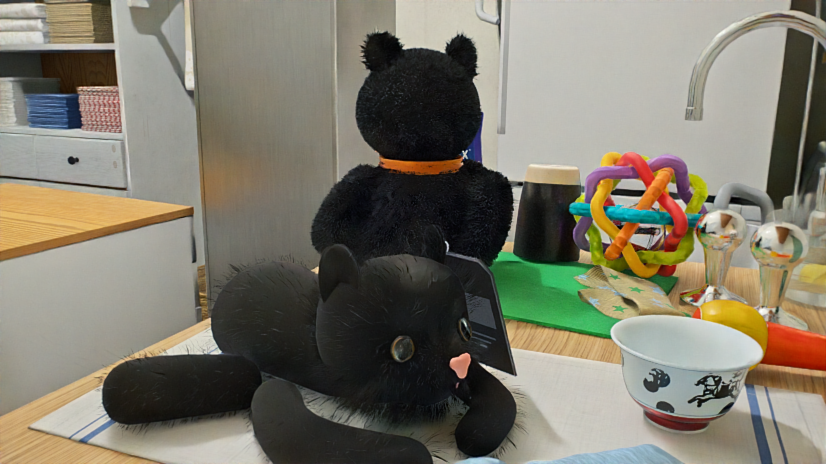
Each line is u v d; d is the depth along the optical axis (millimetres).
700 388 377
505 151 1521
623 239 652
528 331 565
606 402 440
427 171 641
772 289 556
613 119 1413
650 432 403
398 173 645
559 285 675
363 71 1595
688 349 440
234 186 1647
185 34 2275
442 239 414
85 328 1513
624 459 360
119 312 1591
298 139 1551
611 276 654
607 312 591
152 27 2336
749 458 377
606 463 357
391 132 627
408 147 634
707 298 611
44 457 374
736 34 964
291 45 1508
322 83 1498
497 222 624
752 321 468
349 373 363
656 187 640
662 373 382
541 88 1460
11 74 2770
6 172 2531
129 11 2239
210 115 1631
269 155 1590
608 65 1396
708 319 476
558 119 1459
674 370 376
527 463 351
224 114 1615
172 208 1737
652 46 1355
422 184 640
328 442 331
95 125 2390
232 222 1671
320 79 1498
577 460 355
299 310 429
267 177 1605
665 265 686
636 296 610
